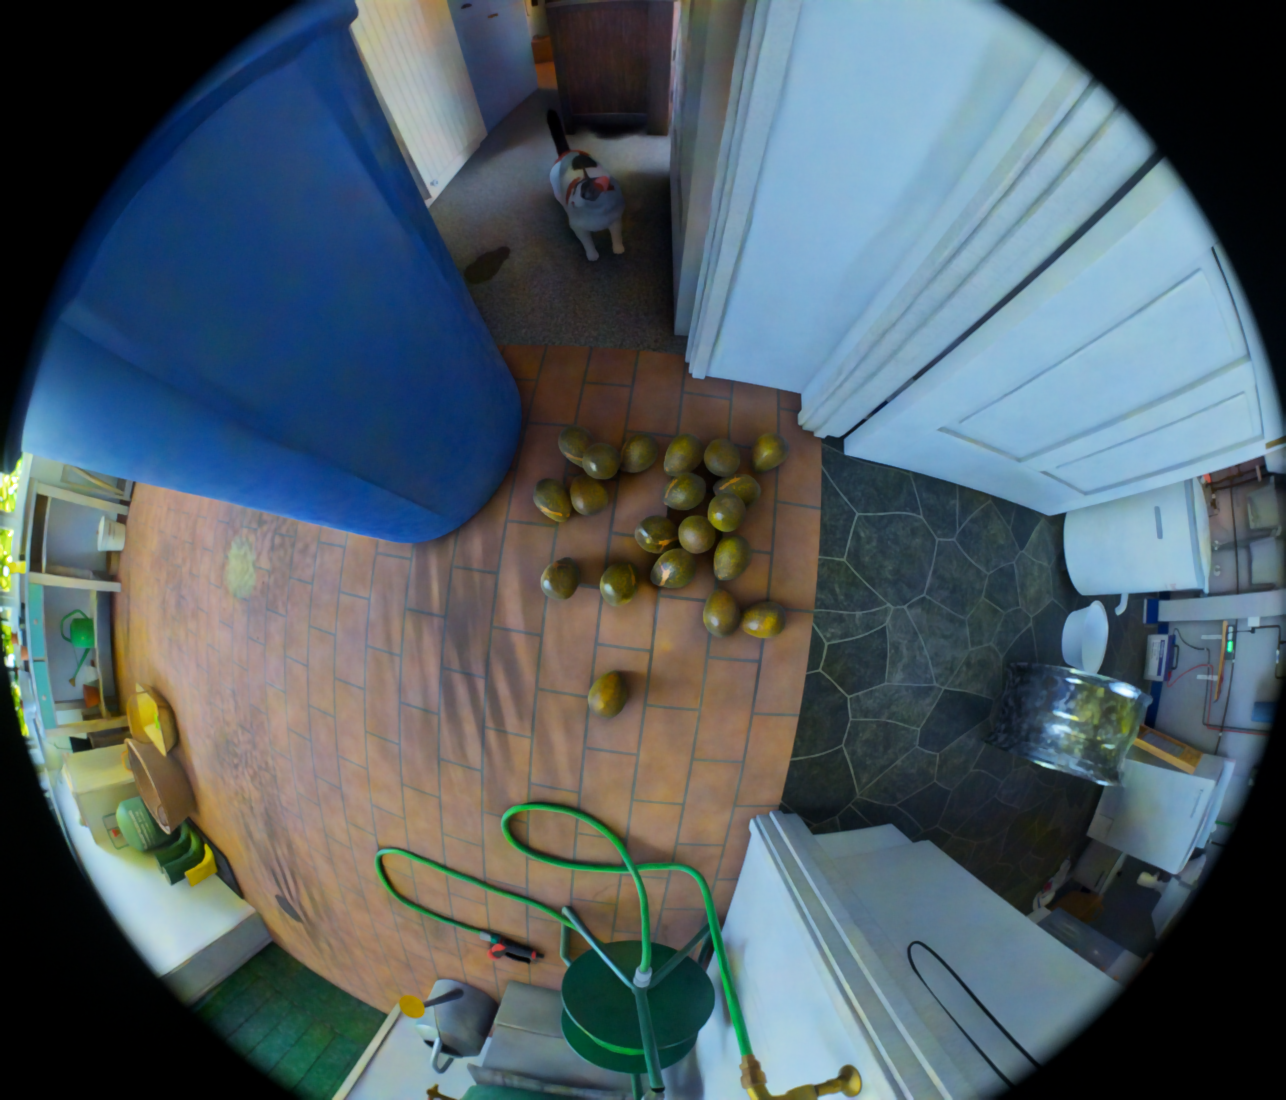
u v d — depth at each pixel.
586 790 0.707
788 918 0.415
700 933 0.593
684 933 0.653
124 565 0.737
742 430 0.800
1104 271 0.112
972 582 0.764
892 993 0.167
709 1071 0.296
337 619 0.743
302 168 0.104
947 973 0.187
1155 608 0.669
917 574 0.765
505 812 0.697
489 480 0.704
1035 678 0.527
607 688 0.673
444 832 0.684
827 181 0.285
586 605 0.754
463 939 0.632
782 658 0.744
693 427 0.800
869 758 0.714
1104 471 0.439
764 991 0.354
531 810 0.699
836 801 0.702
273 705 0.707
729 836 0.694
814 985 0.261
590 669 0.739
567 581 0.682
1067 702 0.417
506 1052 0.321
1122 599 0.535
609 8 0.337
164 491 0.786
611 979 0.452
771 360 0.712
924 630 0.750
